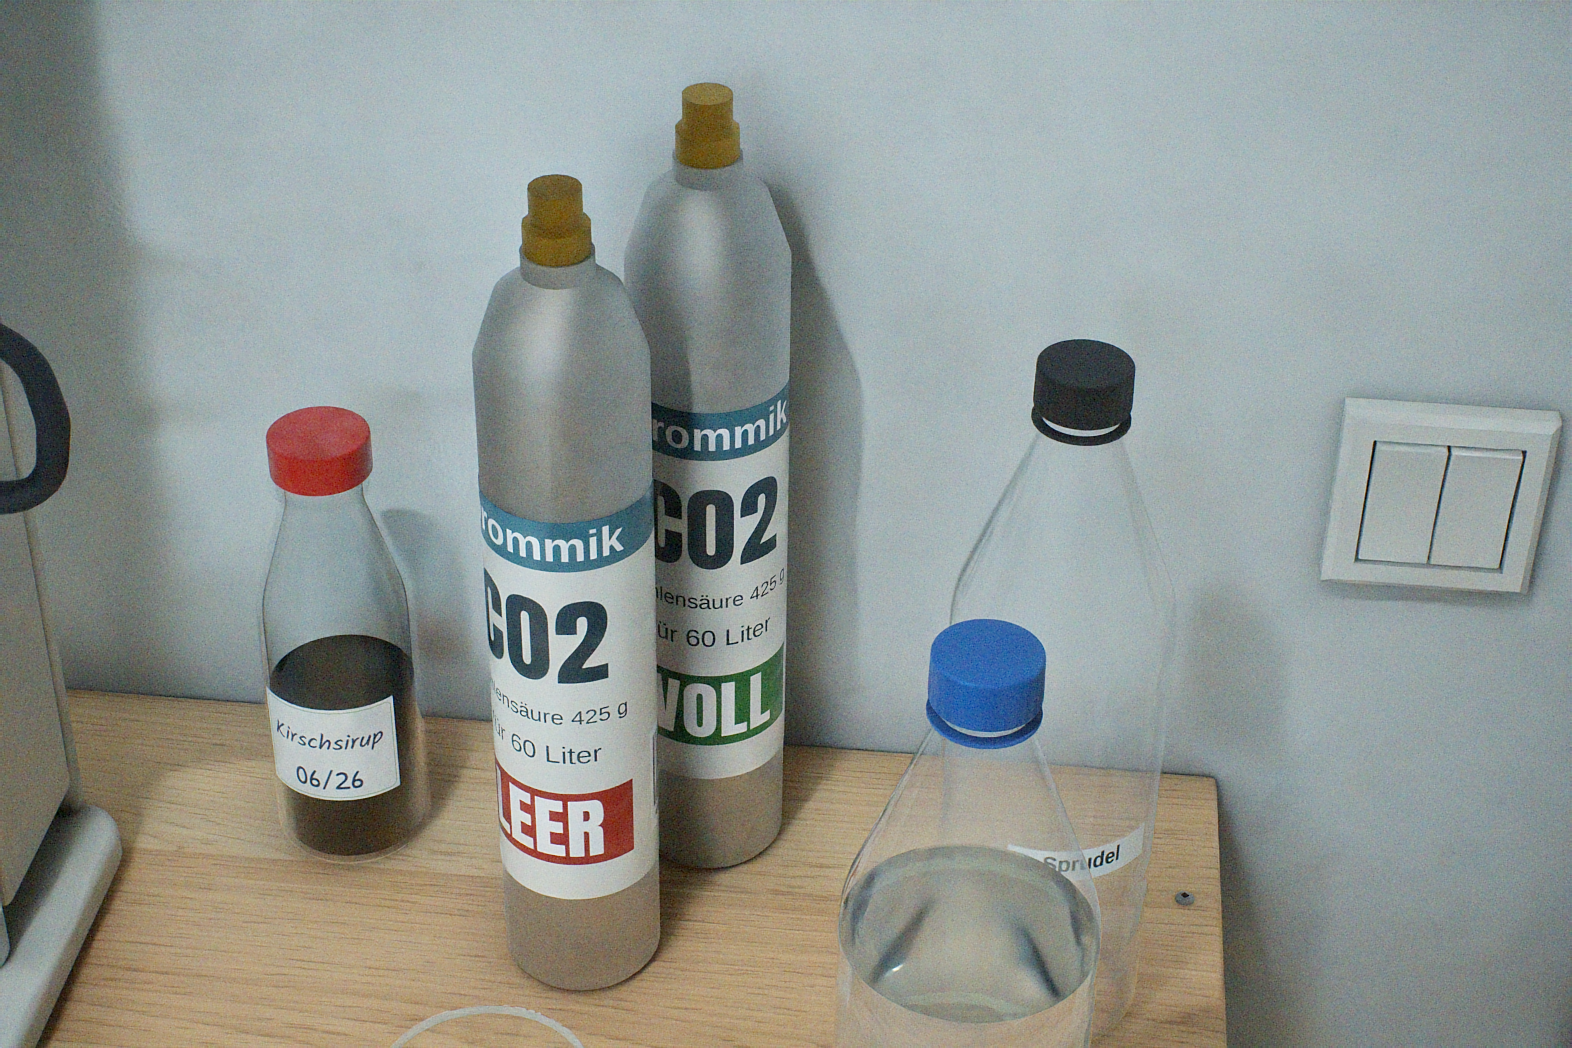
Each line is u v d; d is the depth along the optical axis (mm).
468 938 1066
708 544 1006
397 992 1040
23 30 1015
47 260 1071
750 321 958
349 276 1061
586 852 999
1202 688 1131
